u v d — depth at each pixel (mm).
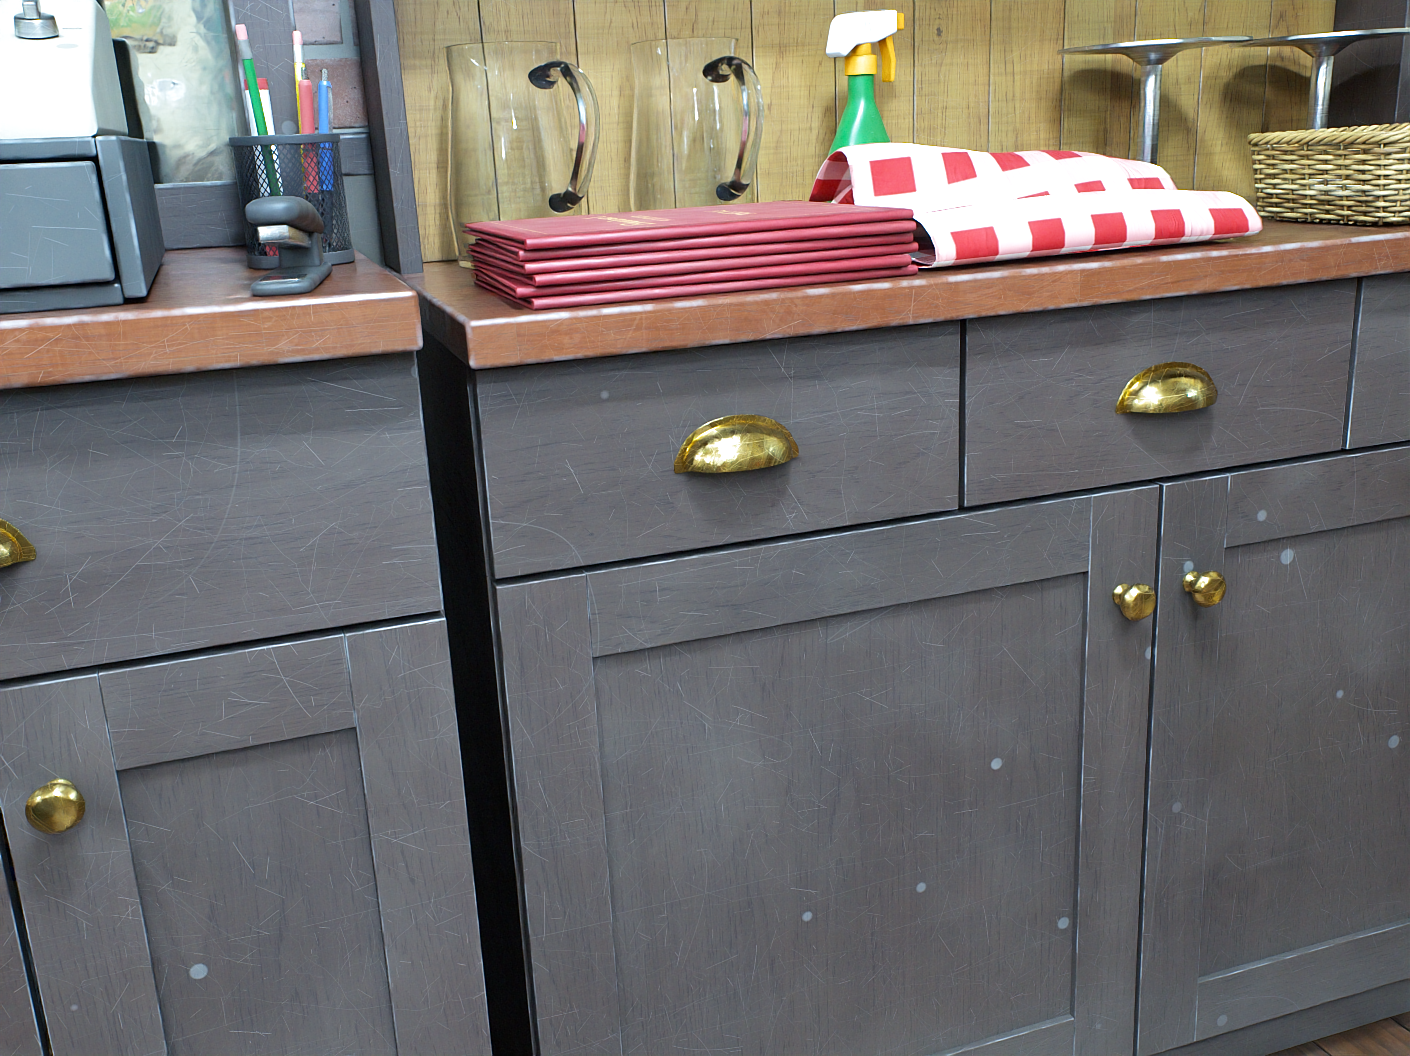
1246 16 1620
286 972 978
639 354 993
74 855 897
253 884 953
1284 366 1197
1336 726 1345
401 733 953
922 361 1074
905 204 1182
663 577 1046
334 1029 1003
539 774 1053
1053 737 1228
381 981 1006
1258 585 1263
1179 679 1250
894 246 1043
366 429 890
